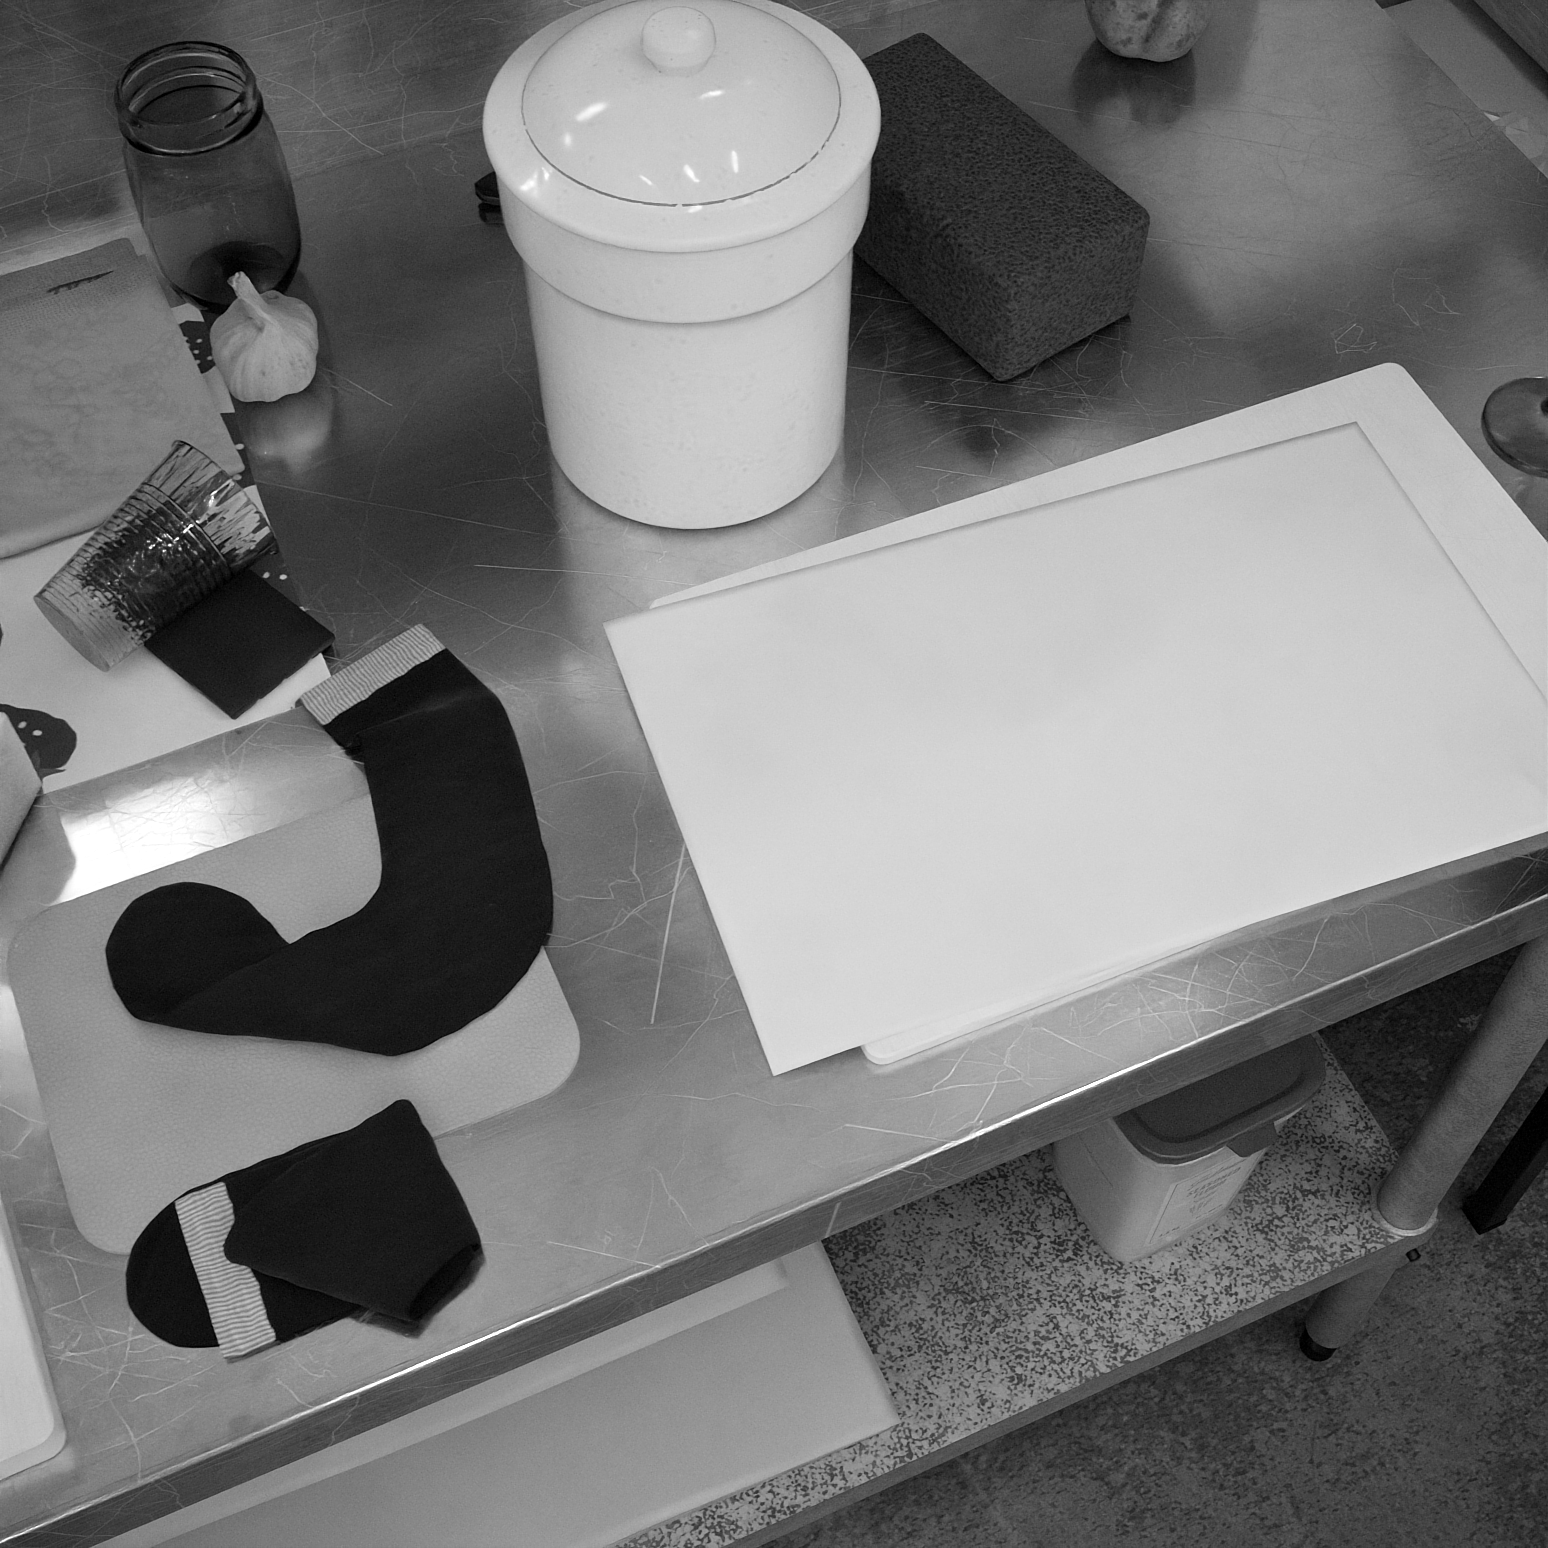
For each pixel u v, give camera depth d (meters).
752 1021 0.888
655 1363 1.382
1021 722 0.966
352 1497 1.333
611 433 0.992
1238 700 0.973
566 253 0.900
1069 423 1.083
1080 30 1.265
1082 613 1.002
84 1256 0.830
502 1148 0.856
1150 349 1.113
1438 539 1.028
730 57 0.900
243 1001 0.875
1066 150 1.097
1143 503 1.041
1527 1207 1.796
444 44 1.162
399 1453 1.349
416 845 0.932
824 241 0.910
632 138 0.878
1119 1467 1.673
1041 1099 0.868
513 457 1.070
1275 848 0.927
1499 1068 1.270
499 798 0.948
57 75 1.081
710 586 1.012
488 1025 0.885
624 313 0.913
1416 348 1.113
